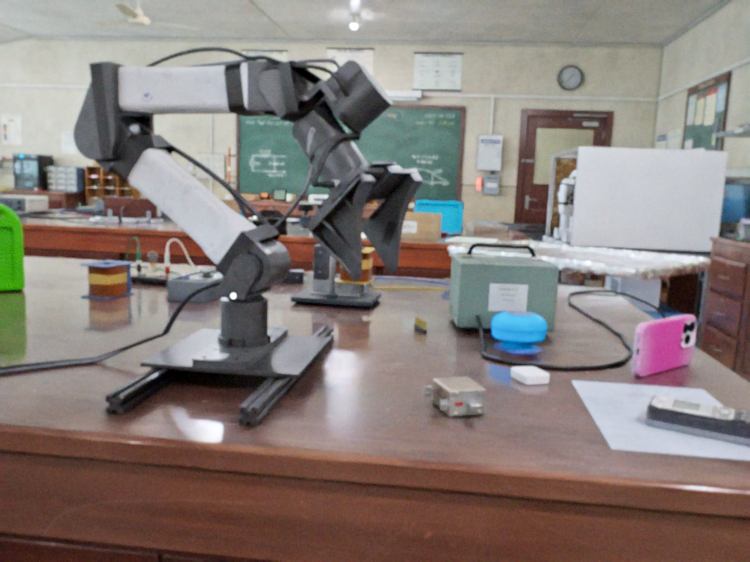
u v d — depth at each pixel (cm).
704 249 480.8
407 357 98.2
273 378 78.2
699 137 685.0
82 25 848.6
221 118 911.3
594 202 481.8
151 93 84.6
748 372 381.0
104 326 110.7
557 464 61.7
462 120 869.7
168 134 923.6
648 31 768.3
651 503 59.0
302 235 313.8
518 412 75.8
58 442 65.3
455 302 119.9
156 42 906.8
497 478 60.4
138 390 73.2
